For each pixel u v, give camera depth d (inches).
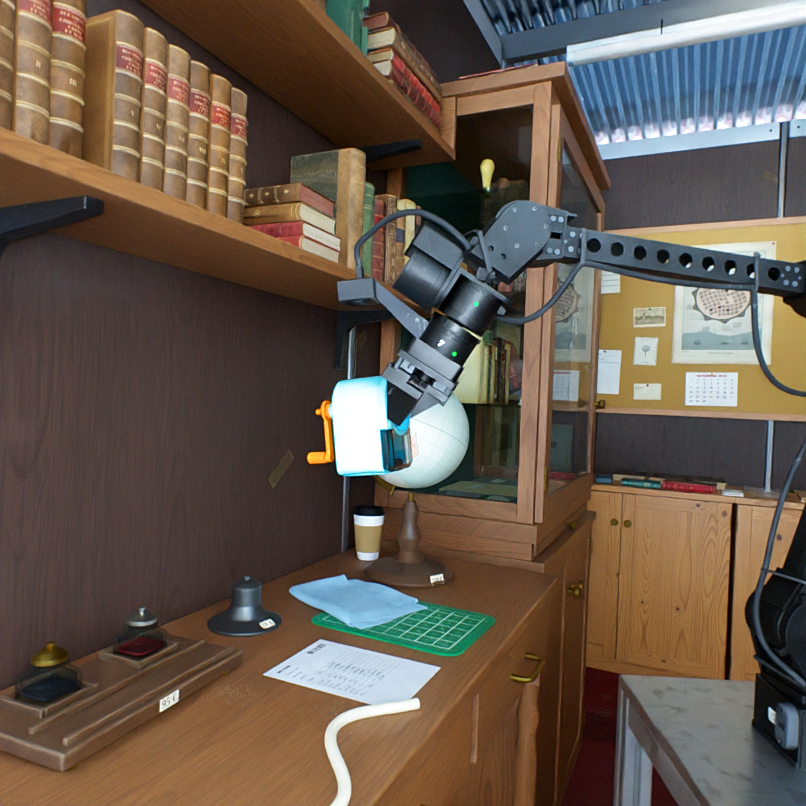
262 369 42.88
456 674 30.41
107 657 28.18
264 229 34.84
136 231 27.45
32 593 28.50
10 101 20.37
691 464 113.98
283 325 44.83
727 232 111.15
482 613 39.24
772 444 108.69
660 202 116.48
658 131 115.36
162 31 33.92
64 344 29.44
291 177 42.06
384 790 21.39
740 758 27.99
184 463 36.67
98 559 31.61
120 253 32.06
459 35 73.60
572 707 71.32
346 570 47.62
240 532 41.48
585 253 26.74
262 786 21.21
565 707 65.47
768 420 108.96
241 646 32.72
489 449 87.59
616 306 118.96
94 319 30.84
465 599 41.85
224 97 29.12
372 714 25.95
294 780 21.60
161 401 34.91
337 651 32.49
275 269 34.75
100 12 30.45
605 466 120.28
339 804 19.81
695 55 91.21
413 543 46.04
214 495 39.08
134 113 24.60
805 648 27.32
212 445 38.74
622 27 81.97
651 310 116.31
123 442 32.70
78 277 29.96
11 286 27.07
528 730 47.42
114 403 32.10
